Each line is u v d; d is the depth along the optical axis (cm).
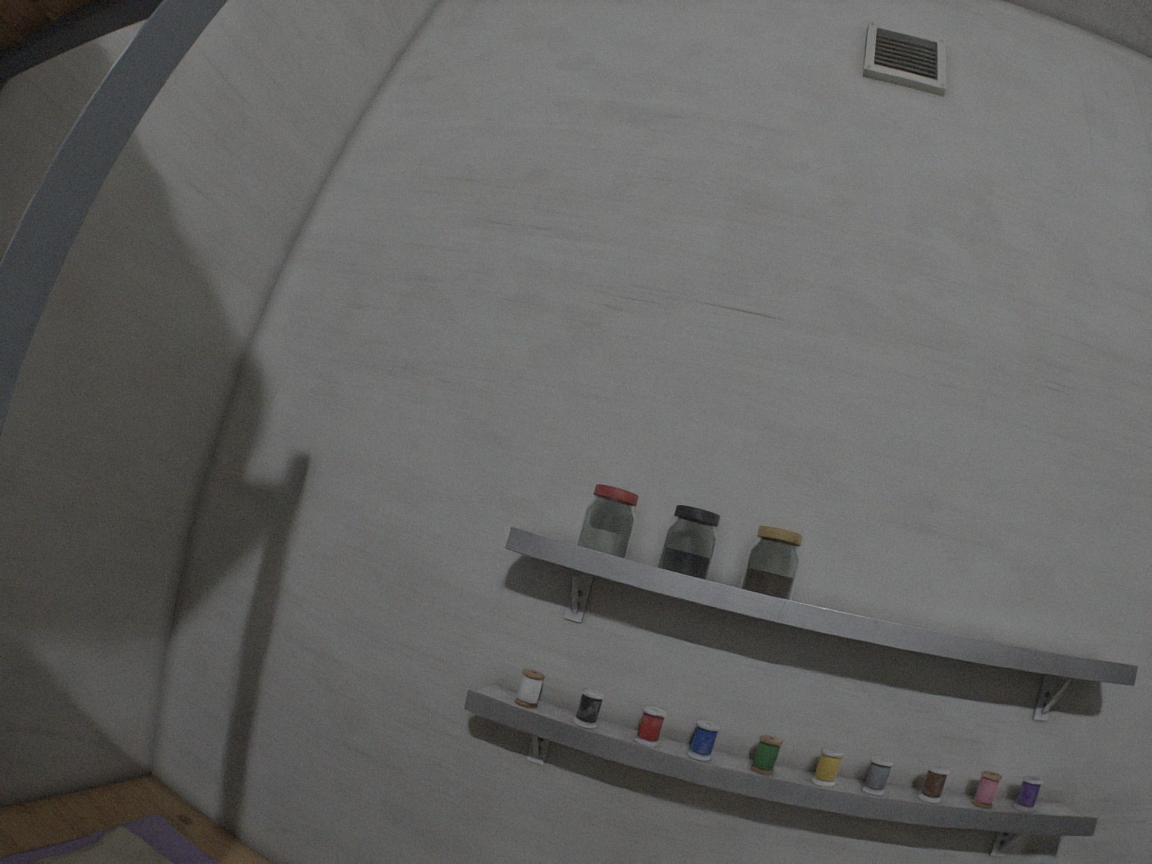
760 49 93.6
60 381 53.4
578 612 73.7
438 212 91.0
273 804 70.5
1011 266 79.6
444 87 98.8
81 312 54.7
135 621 70.8
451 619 75.4
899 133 86.8
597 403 80.5
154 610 75.0
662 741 67.2
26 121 38.1
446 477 80.1
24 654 49.3
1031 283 78.7
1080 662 57.5
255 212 82.0
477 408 82.0
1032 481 72.2
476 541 77.6
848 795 57.2
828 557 72.9
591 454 78.9
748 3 97.2
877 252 82.0
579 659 72.8
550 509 77.7
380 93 100.8
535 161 91.4
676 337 81.6
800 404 77.8
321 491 81.6
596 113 92.8
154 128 57.2
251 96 71.9
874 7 94.9
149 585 73.7
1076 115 85.5
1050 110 86.1
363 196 94.1
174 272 69.2
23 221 17.8
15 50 28.0
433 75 100.2
